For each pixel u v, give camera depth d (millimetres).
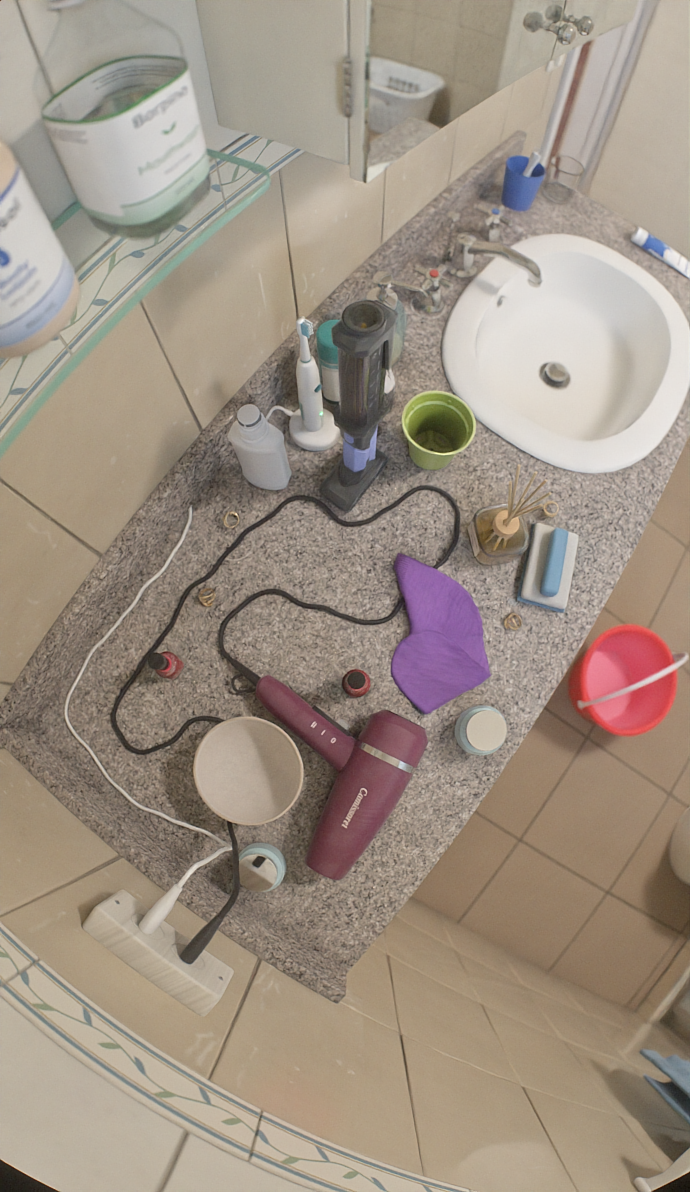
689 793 1511
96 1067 261
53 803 623
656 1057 633
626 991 1363
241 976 529
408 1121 381
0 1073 199
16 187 208
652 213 1765
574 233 950
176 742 741
